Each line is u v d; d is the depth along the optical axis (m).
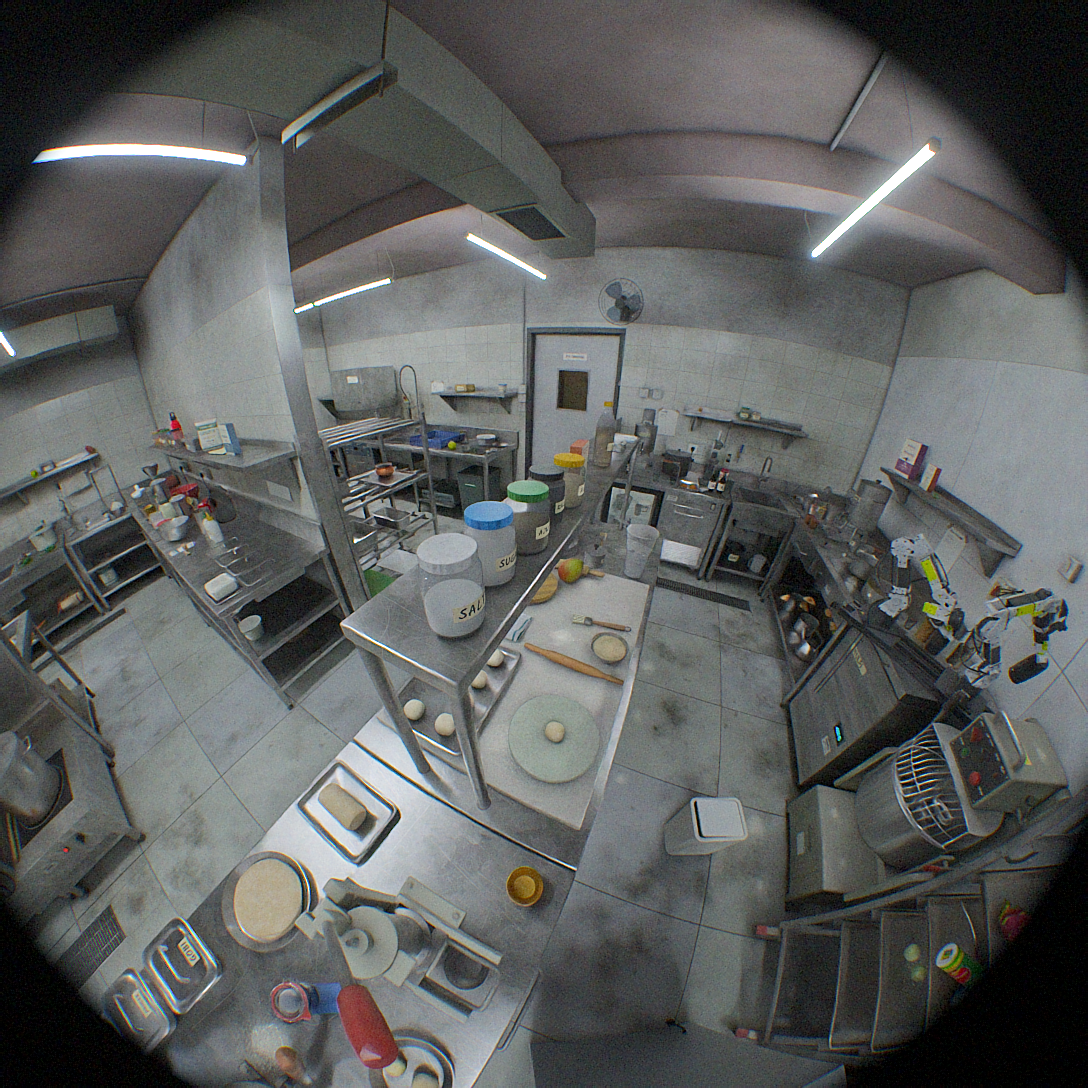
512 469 3.932
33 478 1.531
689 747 1.574
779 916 0.818
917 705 0.794
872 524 1.712
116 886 0.628
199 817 1.073
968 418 1.041
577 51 0.460
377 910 0.295
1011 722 0.433
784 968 0.558
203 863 0.903
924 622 0.985
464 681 0.392
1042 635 0.430
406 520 2.384
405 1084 0.194
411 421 2.221
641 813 1.304
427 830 0.641
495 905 0.513
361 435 1.760
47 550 1.589
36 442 1.509
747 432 2.659
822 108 0.405
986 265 0.500
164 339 1.697
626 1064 0.361
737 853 1.089
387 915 0.294
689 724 1.694
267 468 1.411
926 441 1.433
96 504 2.225
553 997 0.694
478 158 0.735
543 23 0.352
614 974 0.753
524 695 0.947
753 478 2.798
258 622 1.556
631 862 1.122
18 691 0.680
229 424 1.380
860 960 0.384
